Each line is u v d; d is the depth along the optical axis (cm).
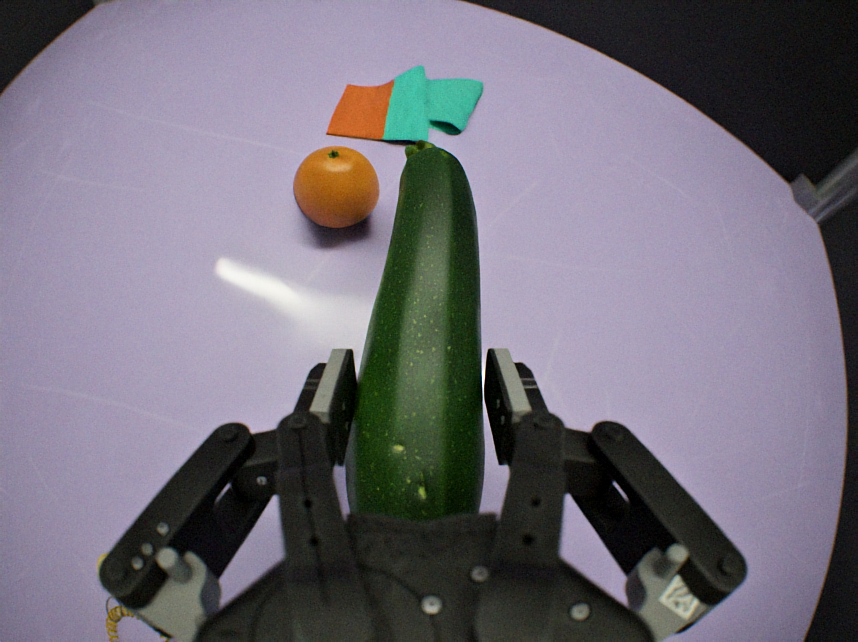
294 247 22.7
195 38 30.1
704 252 28.3
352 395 13.3
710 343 25.0
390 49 31.3
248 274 21.6
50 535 13.3
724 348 25.2
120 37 30.4
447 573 6.0
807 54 20.6
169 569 5.3
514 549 5.9
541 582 5.0
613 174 29.3
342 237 23.3
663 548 6.3
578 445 9.5
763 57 25.7
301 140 25.7
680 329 24.9
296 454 8.5
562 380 22.2
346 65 29.6
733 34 25.9
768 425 23.5
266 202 23.5
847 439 24.7
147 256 21.0
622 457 8.3
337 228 23.5
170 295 20.4
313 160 19.3
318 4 34.2
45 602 10.9
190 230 22.1
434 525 7.1
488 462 20.0
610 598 5.3
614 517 8.8
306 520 6.3
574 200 27.3
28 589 10.7
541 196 26.8
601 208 27.5
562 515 6.5
